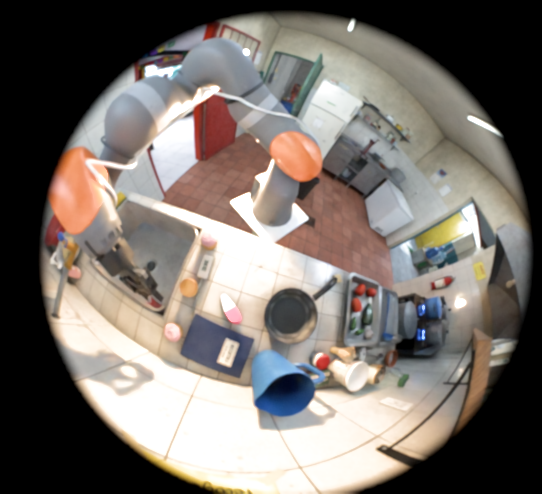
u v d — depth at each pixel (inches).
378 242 96.99
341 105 48.43
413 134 55.85
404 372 18.57
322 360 15.50
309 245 69.37
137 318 10.70
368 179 96.48
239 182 69.34
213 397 8.20
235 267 18.83
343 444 3.67
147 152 26.21
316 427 6.33
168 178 53.92
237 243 20.22
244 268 19.25
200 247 17.89
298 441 4.48
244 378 13.36
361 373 13.56
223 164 70.89
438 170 54.04
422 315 37.48
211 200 59.11
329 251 72.76
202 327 13.75
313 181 64.96
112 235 4.66
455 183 41.24
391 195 80.20
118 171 4.81
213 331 14.08
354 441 3.75
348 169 97.51
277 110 9.51
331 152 86.17
